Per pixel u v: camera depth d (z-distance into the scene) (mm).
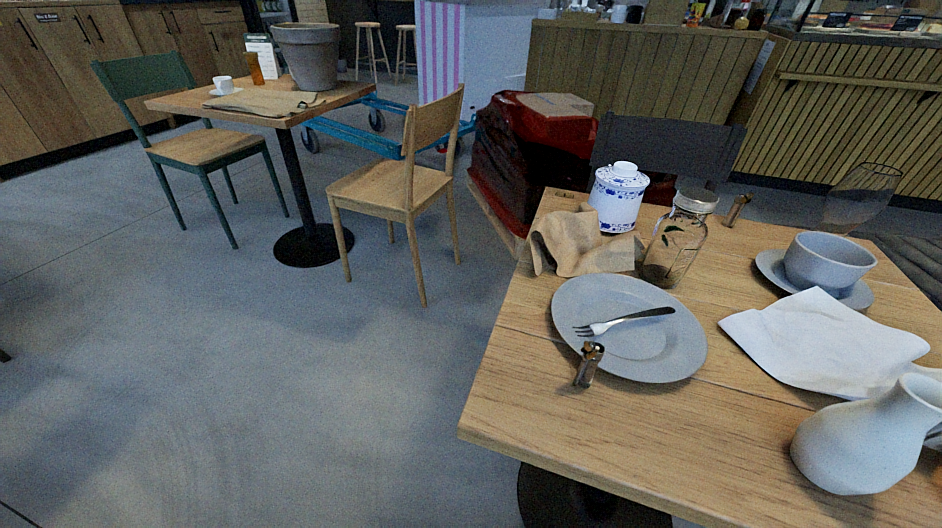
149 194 2283
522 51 3349
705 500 317
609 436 360
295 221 2070
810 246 556
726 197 2438
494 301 1586
